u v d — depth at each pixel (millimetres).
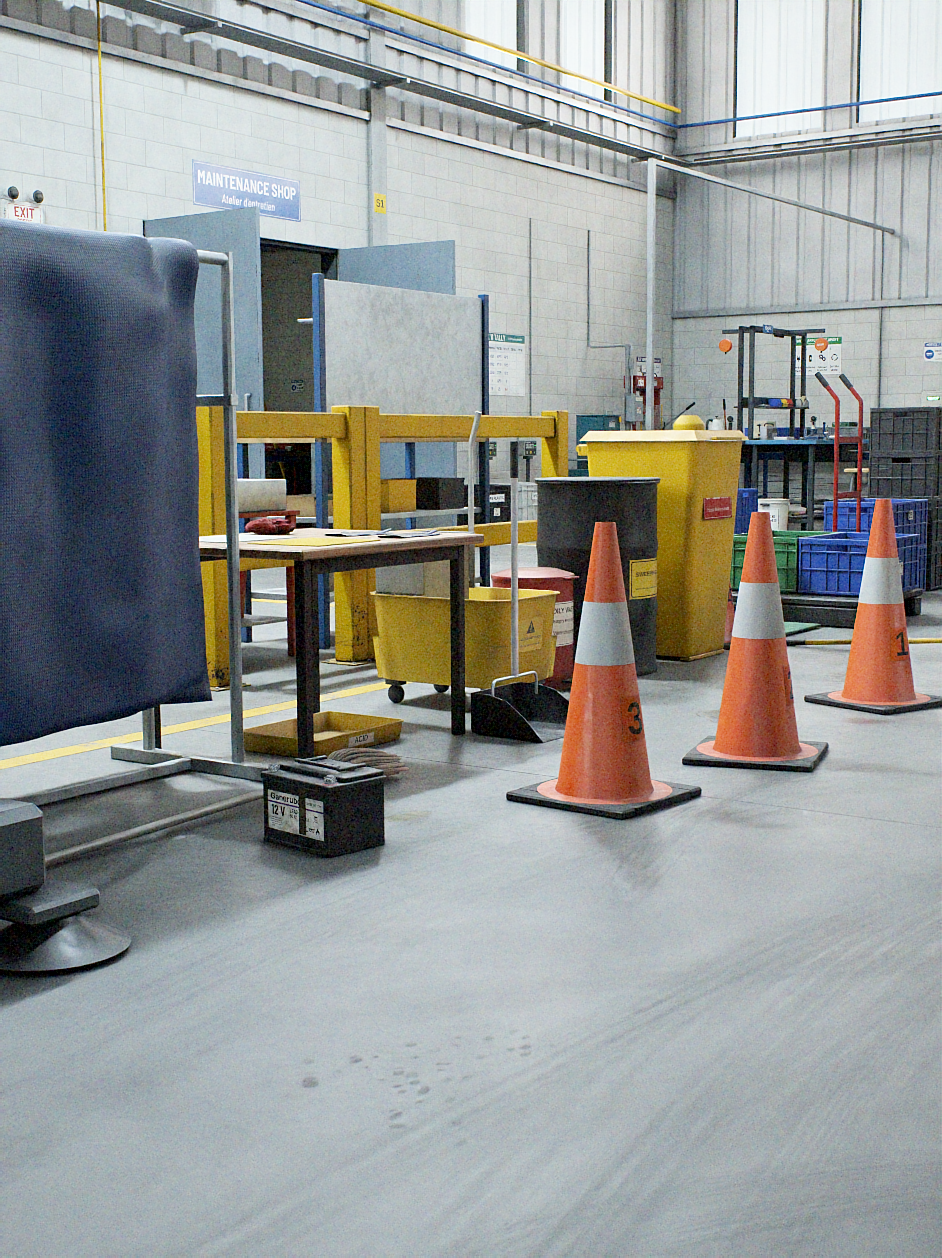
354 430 6507
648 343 13408
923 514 9415
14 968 2751
